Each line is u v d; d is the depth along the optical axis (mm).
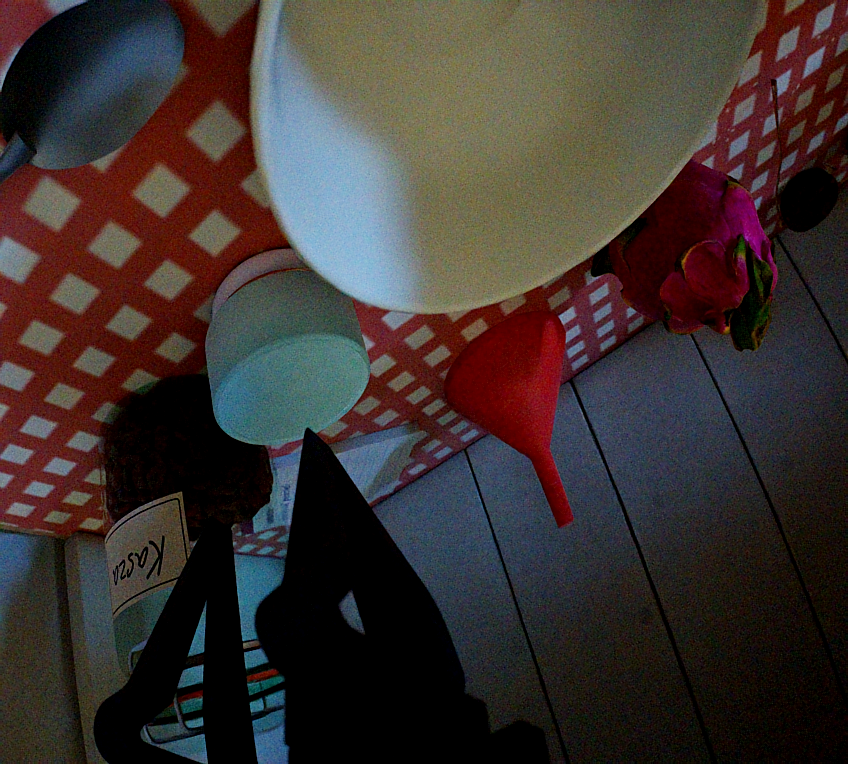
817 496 348
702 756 343
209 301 225
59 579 350
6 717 267
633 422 432
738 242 197
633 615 396
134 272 195
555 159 179
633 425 431
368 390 343
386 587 135
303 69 133
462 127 179
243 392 204
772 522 361
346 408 245
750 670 343
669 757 355
